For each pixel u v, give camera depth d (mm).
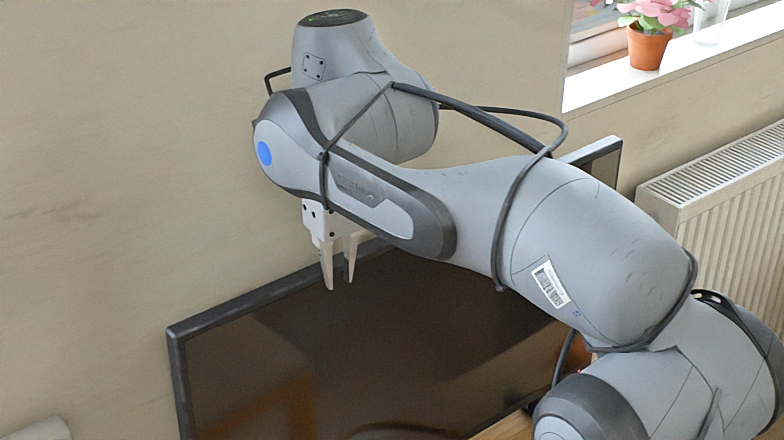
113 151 1252
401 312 1339
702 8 1889
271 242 1478
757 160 2051
